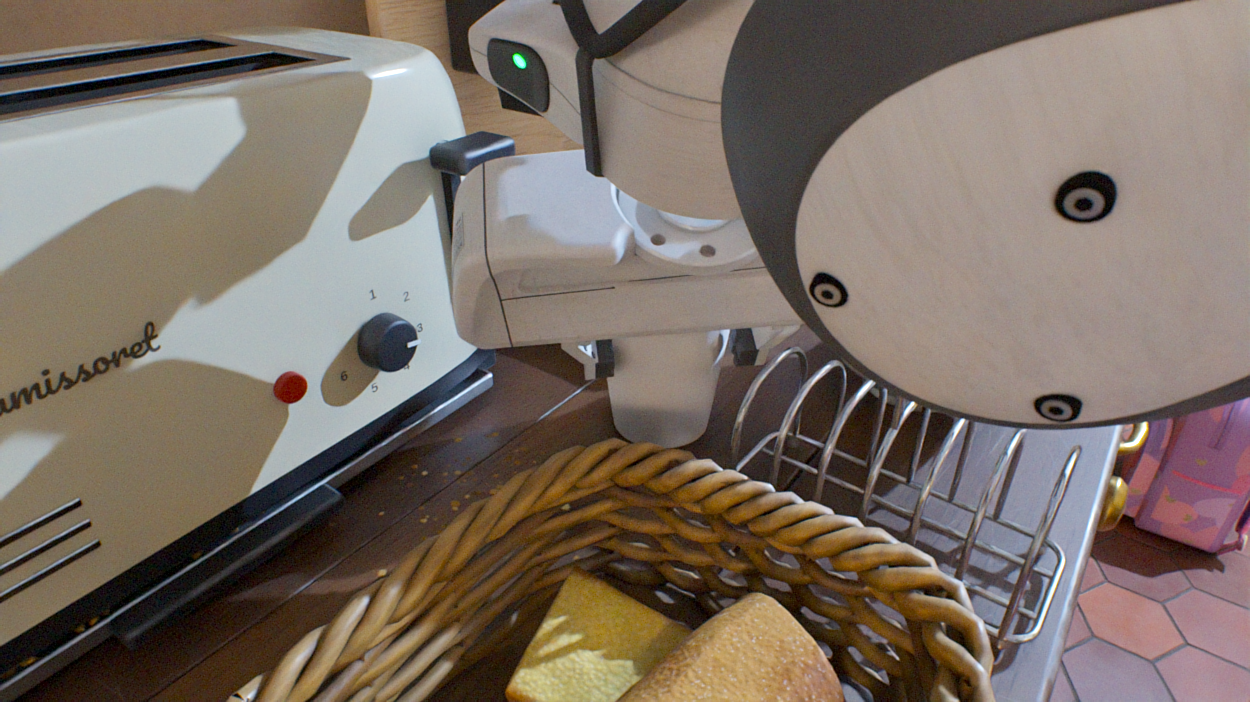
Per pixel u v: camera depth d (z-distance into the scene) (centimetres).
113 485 28.4
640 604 29.1
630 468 31.0
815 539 27.7
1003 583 34.1
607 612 28.7
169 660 30.3
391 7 49.8
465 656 29.3
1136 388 10.8
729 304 33.1
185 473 30.7
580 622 28.3
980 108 9.1
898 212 10.2
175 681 29.6
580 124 25.1
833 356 50.8
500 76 27.4
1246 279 9.1
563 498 30.8
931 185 9.7
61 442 26.5
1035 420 12.3
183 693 29.0
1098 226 9.1
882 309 11.4
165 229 27.5
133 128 26.1
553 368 49.1
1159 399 11.1
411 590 25.6
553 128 65.8
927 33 9.2
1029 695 29.4
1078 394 11.1
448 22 53.3
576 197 29.1
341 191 33.2
